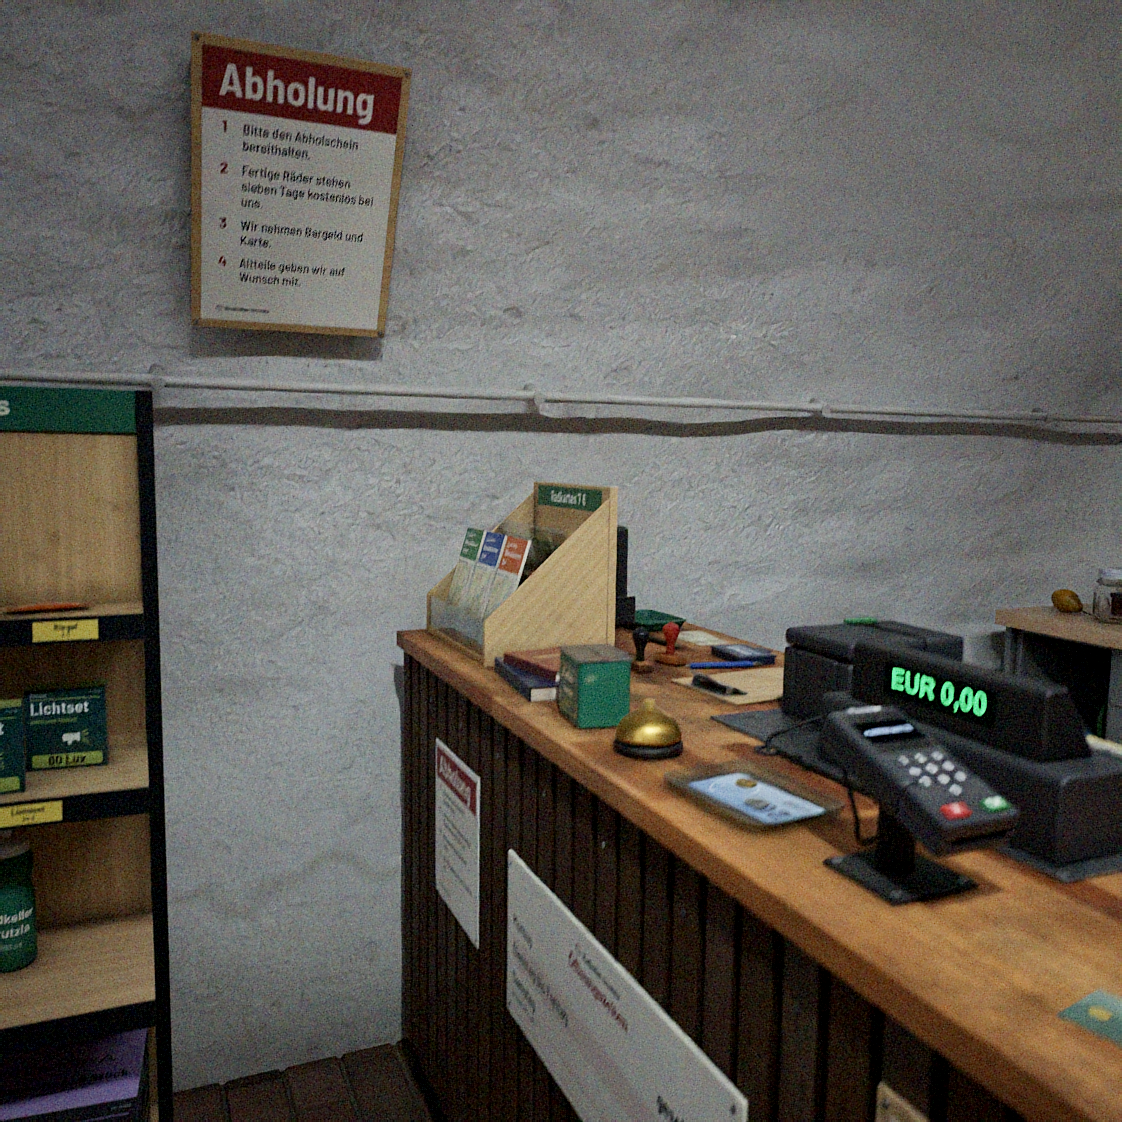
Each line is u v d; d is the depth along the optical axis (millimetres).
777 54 1776
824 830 942
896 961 698
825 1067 787
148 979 1501
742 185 1921
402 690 2101
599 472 2154
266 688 1997
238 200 1585
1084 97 2062
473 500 2061
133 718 1679
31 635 1423
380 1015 2173
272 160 1570
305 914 2090
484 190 1759
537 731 1278
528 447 2061
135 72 1476
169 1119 1757
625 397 2024
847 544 2470
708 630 2023
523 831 1372
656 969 1020
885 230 2117
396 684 2094
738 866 856
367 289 1739
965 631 2738
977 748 937
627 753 1158
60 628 1437
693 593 2339
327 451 1908
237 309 1680
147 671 1663
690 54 1732
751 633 2429
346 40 1539
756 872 844
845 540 2465
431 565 2067
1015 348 2418
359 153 1609
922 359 2342
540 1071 1337
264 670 1978
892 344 2287
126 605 1603
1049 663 2688
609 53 1682
